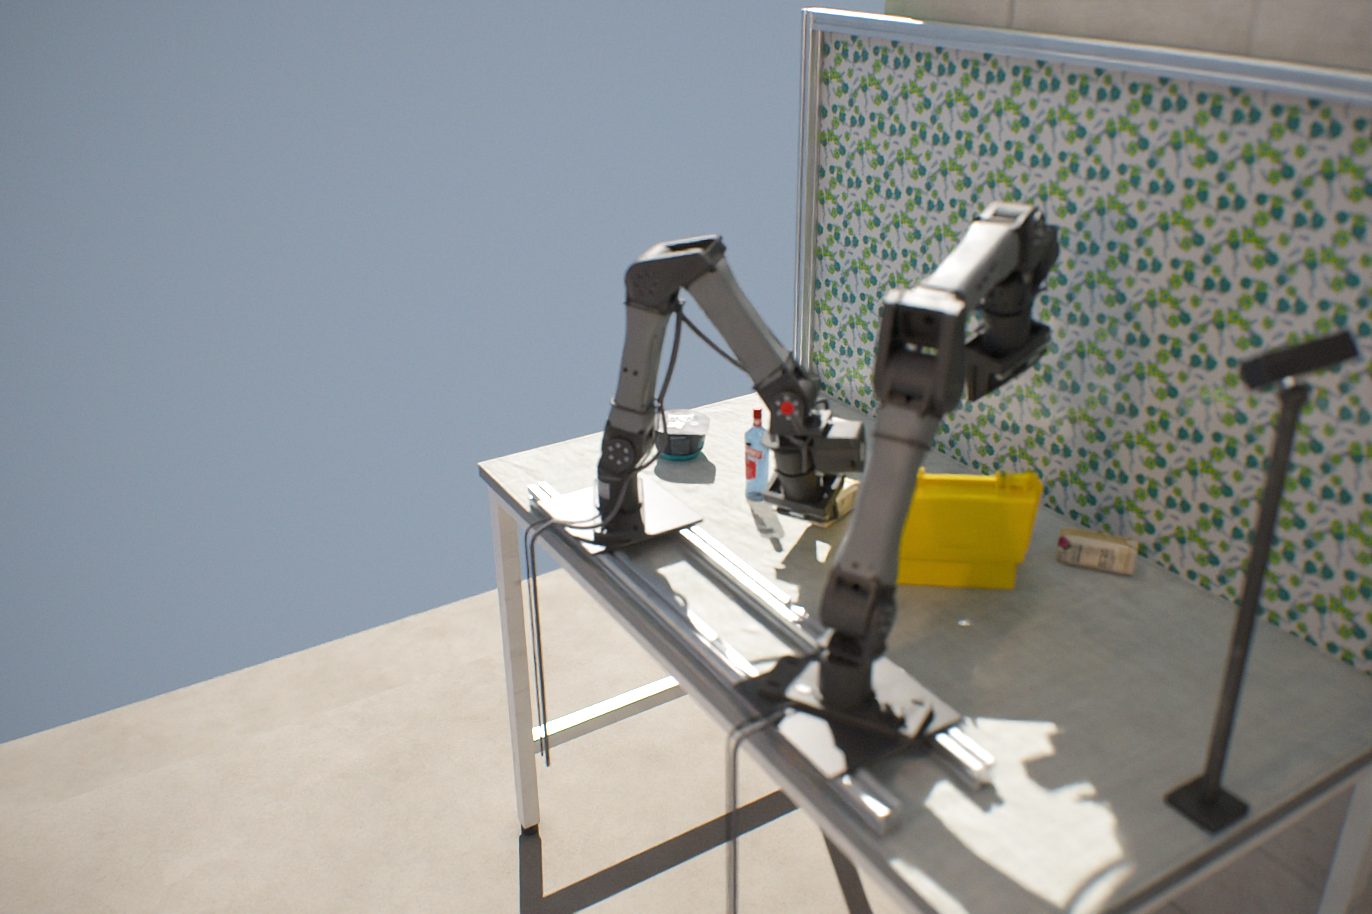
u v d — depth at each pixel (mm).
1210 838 1206
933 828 1223
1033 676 1455
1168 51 1459
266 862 2275
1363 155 1311
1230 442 1543
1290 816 1295
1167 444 1629
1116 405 1688
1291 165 1387
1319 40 1378
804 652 1504
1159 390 1620
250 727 3598
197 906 2176
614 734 2597
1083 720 1378
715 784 2448
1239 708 1395
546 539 1818
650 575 1678
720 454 2039
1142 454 1669
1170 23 1540
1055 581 1652
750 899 2173
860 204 2070
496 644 3966
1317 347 1033
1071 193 1671
